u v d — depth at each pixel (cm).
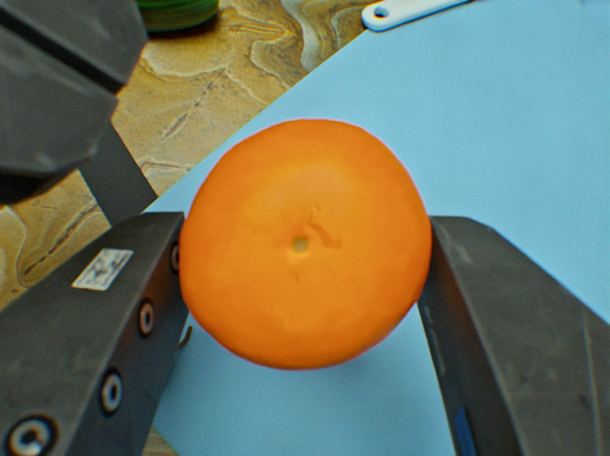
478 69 23.4
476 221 9.8
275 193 7.9
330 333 7.9
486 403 6.1
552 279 7.8
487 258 8.5
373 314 8.0
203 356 18.3
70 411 5.2
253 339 8.0
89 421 5.4
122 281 7.8
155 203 20.1
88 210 20.0
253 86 22.4
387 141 21.7
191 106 21.9
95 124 5.5
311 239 8.0
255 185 8.0
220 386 18.0
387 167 8.4
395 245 8.0
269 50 23.1
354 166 8.1
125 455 6.5
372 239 7.9
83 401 5.4
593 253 20.7
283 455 17.3
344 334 7.9
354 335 8.0
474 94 22.9
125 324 6.8
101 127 5.6
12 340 6.3
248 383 18.1
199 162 21.0
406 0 23.6
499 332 6.6
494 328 6.7
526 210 21.1
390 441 17.7
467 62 23.5
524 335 6.5
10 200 6.3
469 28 24.3
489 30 24.4
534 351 6.2
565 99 23.4
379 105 22.3
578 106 23.3
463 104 22.7
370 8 23.3
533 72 23.7
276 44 23.3
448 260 8.4
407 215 8.2
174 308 9.4
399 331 19.1
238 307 7.9
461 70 23.3
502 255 8.6
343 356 8.4
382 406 18.1
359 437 17.7
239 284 7.8
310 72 22.9
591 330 6.6
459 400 7.3
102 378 5.9
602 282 20.3
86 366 6.0
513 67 23.7
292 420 17.8
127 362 6.8
